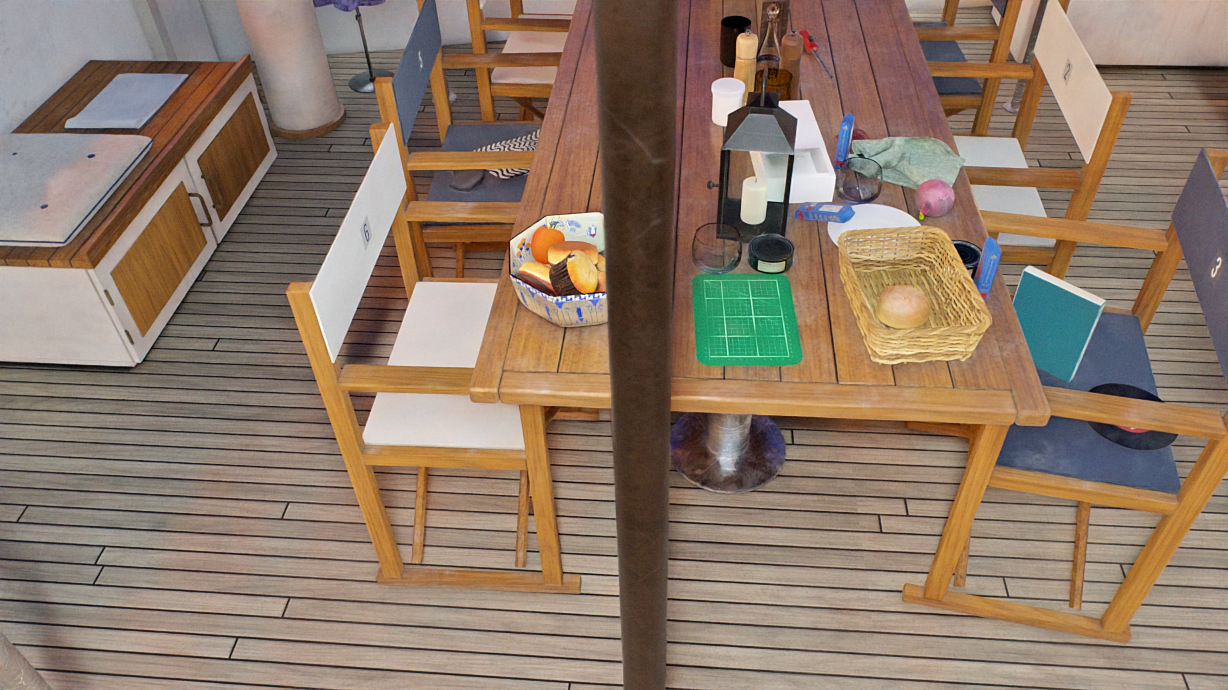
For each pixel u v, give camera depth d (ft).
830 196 6.090
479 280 7.134
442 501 7.447
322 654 6.488
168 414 8.238
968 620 6.548
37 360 8.516
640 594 2.889
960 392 4.822
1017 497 7.324
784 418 8.008
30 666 4.755
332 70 13.101
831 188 6.045
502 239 7.673
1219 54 12.175
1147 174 10.628
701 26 8.166
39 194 8.074
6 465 7.847
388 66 13.144
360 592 6.848
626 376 2.256
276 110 11.572
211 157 9.526
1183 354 8.454
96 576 7.009
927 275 5.517
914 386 4.878
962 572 6.544
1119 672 6.232
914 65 7.513
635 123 1.782
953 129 11.470
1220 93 11.962
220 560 7.087
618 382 2.293
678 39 7.986
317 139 11.701
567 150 6.694
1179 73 12.386
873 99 7.126
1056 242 7.195
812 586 6.785
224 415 8.211
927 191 5.842
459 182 8.076
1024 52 12.379
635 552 2.745
